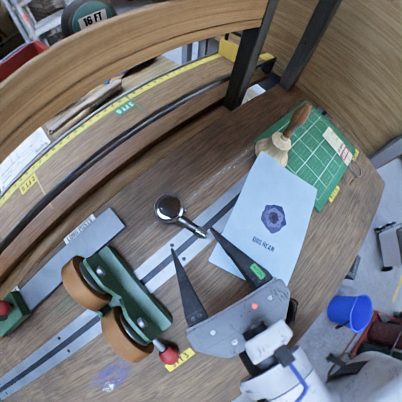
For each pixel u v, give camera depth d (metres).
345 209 0.351
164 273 0.325
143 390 0.270
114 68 0.171
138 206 0.354
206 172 0.369
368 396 0.053
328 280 0.315
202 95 0.469
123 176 0.434
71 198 0.399
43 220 0.387
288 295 0.186
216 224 0.344
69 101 0.168
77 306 0.309
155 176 0.368
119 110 0.457
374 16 0.130
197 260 0.330
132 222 0.346
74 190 0.404
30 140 0.465
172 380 0.277
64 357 0.282
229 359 0.285
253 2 0.167
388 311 1.002
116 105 0.463
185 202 0.355
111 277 0.275
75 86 0.158
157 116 0.370
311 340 1.012
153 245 0.337
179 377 0.278
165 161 0.375
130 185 0.364
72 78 0.148
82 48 0.126
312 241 0.335
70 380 0.270
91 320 0.304
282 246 0.332
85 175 0.412
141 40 0.158
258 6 0.178
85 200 0.421
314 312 0.300
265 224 0.343
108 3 0.133
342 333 1.003
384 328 0.822
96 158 0.346
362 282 1.093
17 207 0.396
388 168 1.364
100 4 0.127
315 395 0.096
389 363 0.064
